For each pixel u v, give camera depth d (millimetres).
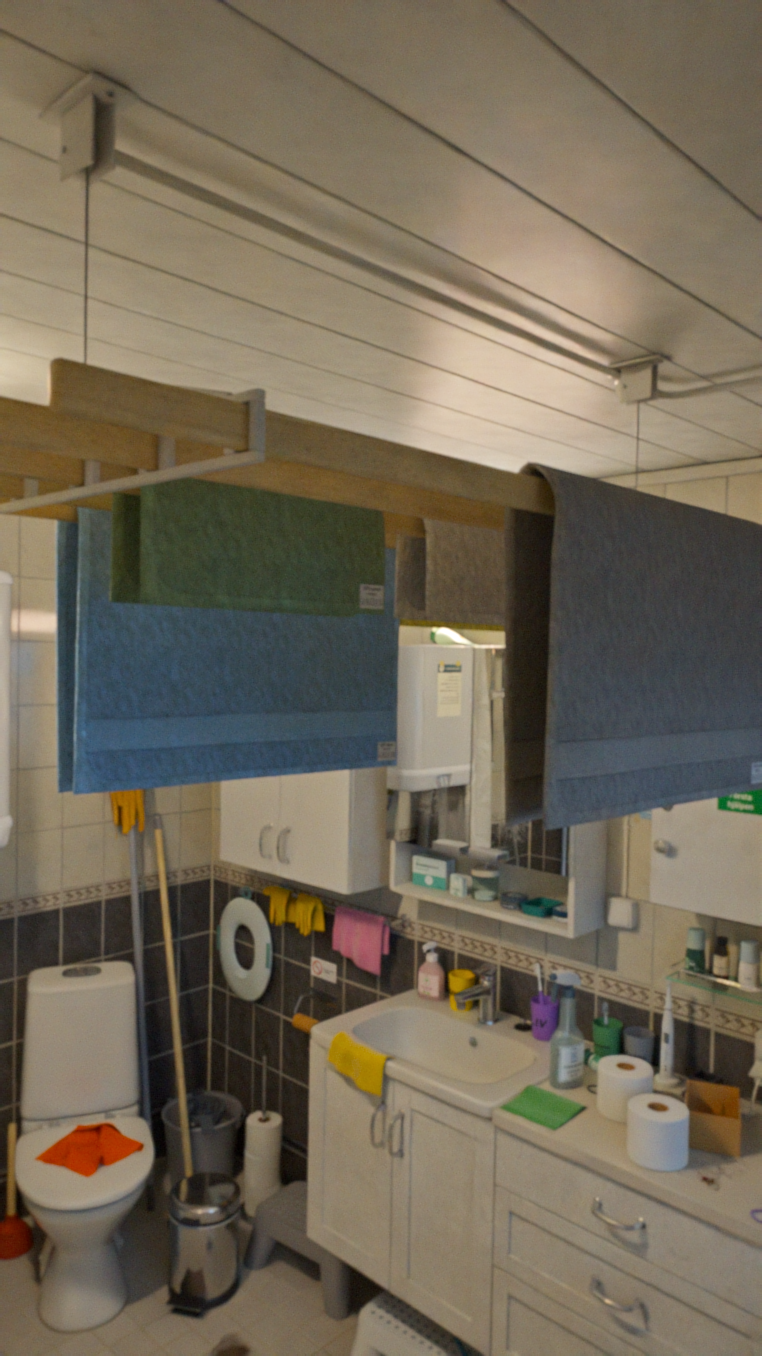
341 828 2688
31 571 2996
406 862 2717
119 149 855
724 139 819
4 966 2973
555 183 902
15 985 3001
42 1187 2471
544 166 871
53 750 3068
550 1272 1977
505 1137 2047
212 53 715
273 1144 3061
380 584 1013
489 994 2513
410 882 2728
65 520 1009
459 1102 2115
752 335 1315
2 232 1032
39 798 3039
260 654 1173
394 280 1097
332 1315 2620
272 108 786
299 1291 2729
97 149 788
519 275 1122
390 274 1089
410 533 1075
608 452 2088
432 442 2022
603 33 683
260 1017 3343
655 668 997
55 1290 2582
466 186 911
